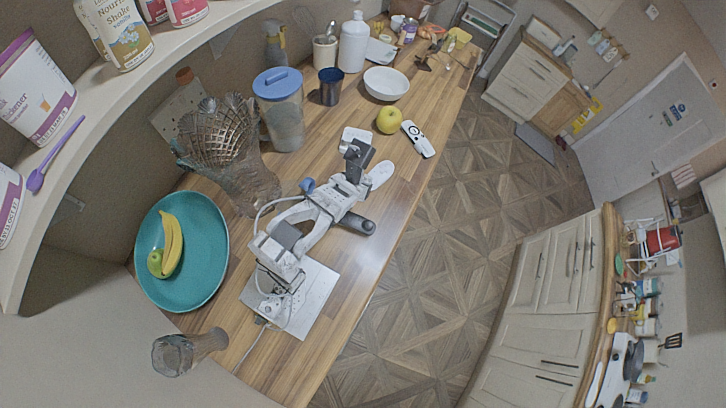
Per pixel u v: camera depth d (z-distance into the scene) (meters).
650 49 0.781
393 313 1.293
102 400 0.076
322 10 0.617
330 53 0.648
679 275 0.426
